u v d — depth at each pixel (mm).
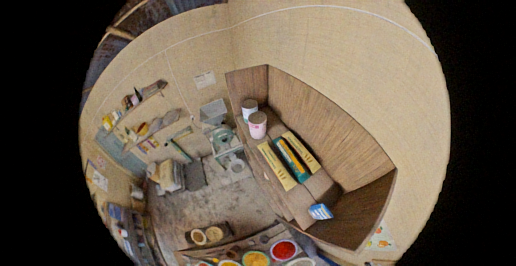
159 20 365
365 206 151
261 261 515
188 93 1221
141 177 1397
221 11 692
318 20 208
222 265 427
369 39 116
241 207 1552
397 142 135
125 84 456
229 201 1612
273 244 689
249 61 837
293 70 448
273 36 440
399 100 110
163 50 639
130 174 1035
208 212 1413
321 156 476
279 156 539
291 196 402
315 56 310
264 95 746
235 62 1227
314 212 294
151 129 925
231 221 1356
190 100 1304
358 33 133
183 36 690
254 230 1268
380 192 135
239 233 1212
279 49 457
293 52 392
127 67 369
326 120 382
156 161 1477
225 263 458
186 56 887
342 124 316
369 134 224
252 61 786
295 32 319
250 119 545
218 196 1656
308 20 238
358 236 78
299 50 358
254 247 711
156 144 1268
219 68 1246
